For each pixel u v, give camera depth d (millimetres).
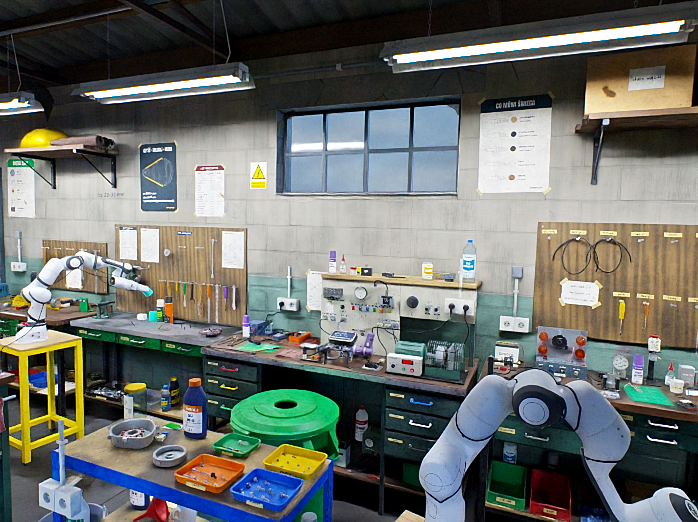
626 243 2674
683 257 2572
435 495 1210
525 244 2903
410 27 3122
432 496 1235
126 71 4126
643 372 2699
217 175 3778
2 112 3561
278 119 3557
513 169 2898
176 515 1993
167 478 1570
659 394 2402
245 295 3729
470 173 3004
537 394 1094
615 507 1113
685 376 2513
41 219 4654
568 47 2035
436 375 2625
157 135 3999
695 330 2572
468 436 1218
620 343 2735
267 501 1406
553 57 2775
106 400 3870
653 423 2227
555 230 2814
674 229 2580
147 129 4037
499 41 1947
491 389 1193
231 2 3233
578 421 1095
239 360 3058
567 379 2611
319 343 3333
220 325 3868
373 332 3075
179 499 1502
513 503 2568
